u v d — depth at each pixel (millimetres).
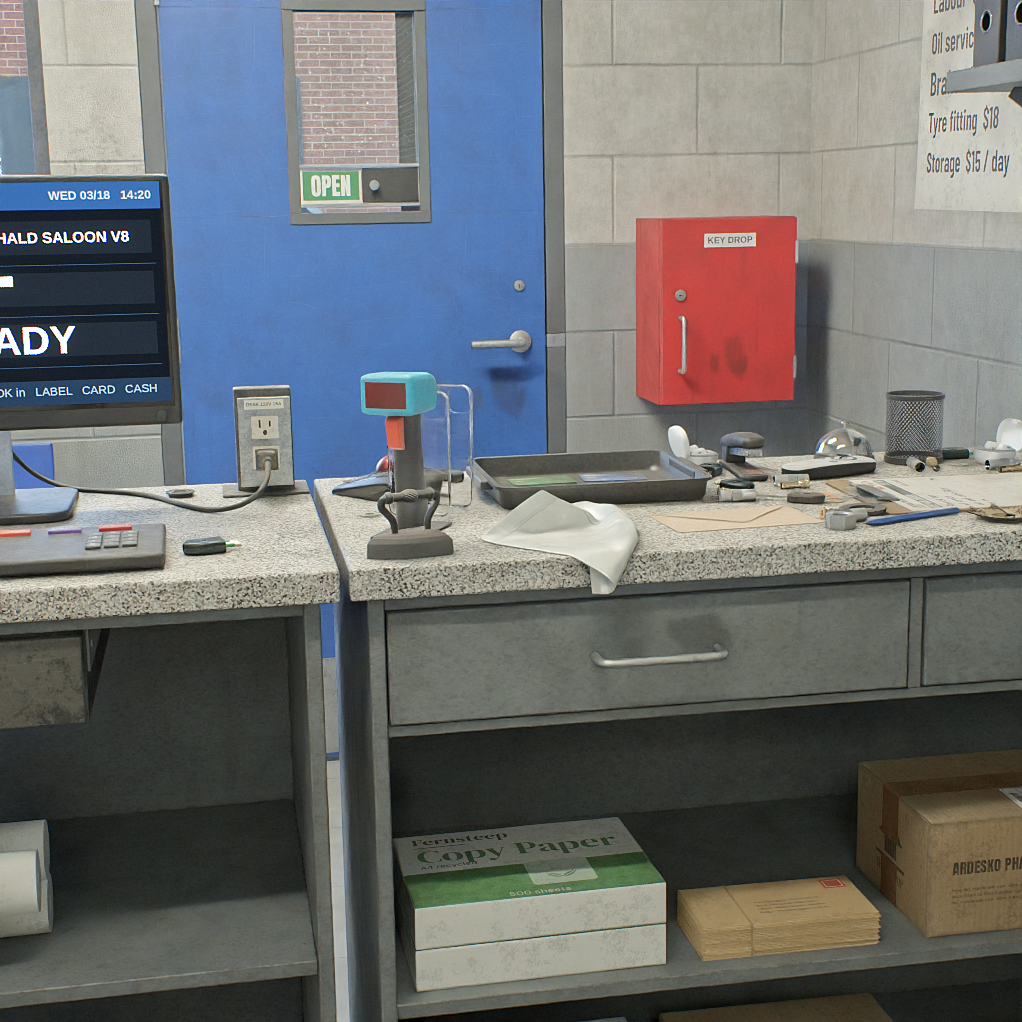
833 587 1797
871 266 3498
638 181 3753
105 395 1999
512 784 2330
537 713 1760
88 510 2025
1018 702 2457
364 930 1992
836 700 1829
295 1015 2335
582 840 2008
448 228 3692
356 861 2068
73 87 3487
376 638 1715
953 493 2015
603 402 3837
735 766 2390
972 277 3039
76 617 1628
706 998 2453
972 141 3009
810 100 3793
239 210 3599
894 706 2420
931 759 2143
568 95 3686
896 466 2245
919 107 3227
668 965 1899
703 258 3588
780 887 2010
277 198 3609
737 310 3625
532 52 3653
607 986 1859
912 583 1819
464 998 1830
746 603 1781
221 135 3562
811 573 1794
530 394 3800
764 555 1753
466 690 1740
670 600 1764
